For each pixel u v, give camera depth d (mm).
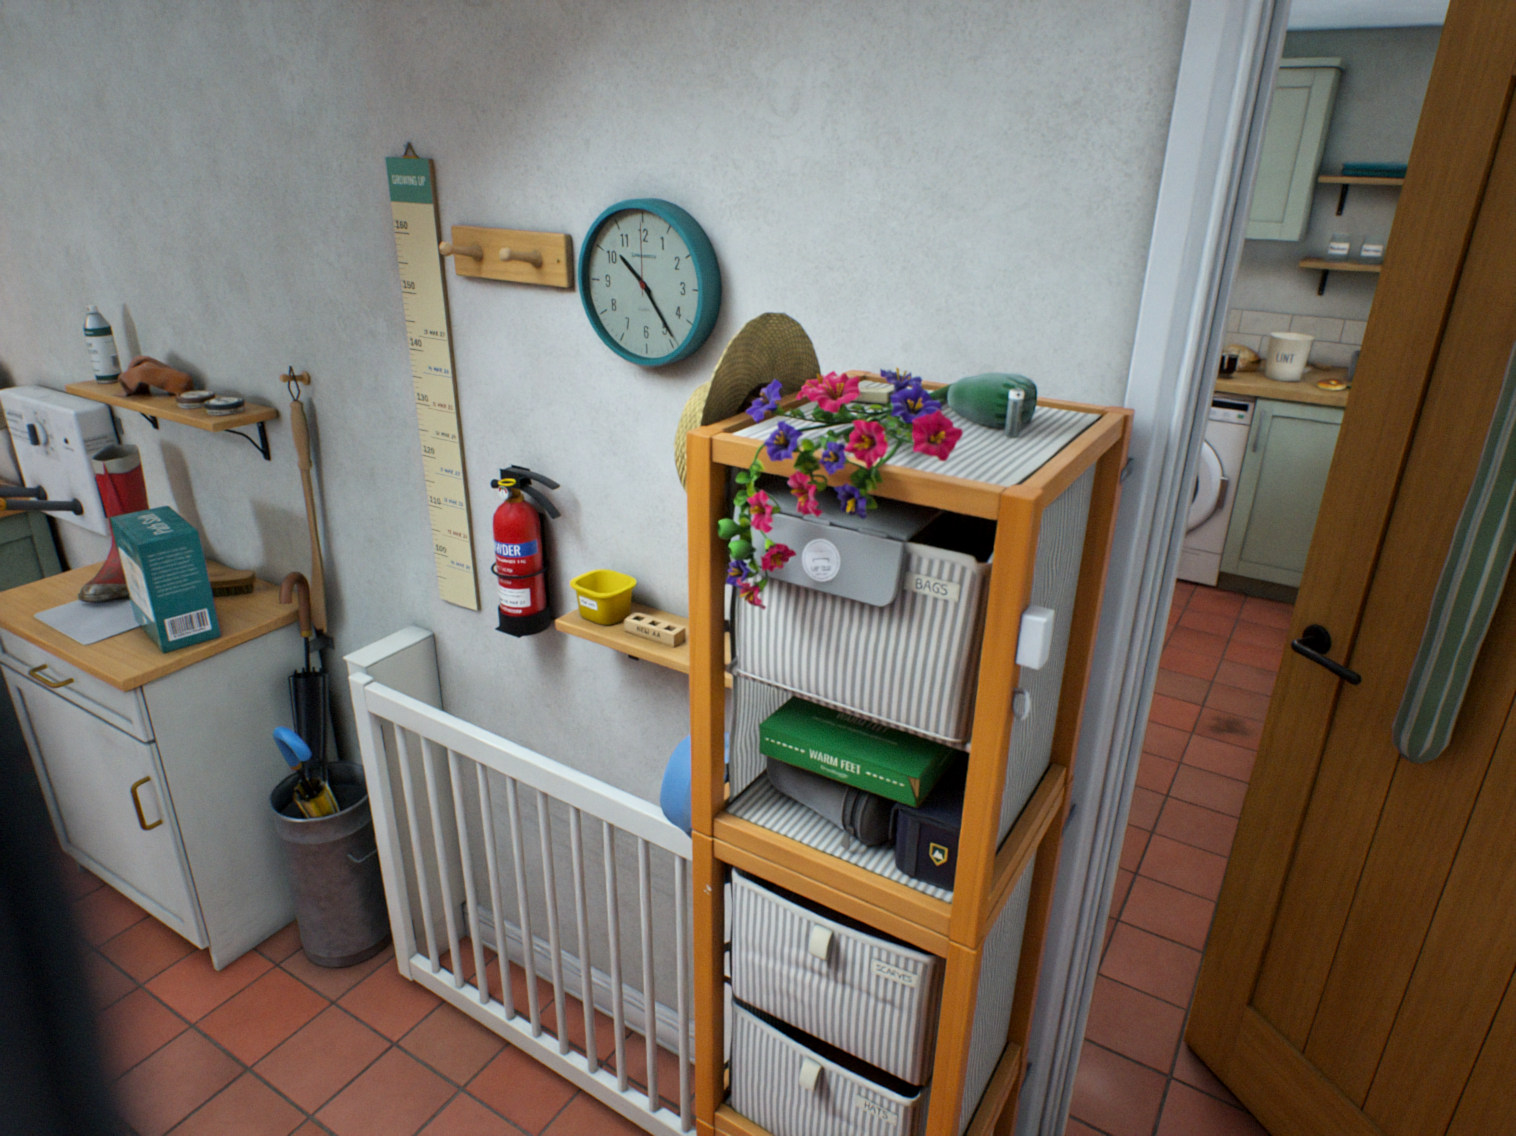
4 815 57
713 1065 1326
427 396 1801
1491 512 1306
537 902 2179
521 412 1701
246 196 1903
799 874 1123
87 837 2376
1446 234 1376
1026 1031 1458
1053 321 1177
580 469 1672
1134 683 1273
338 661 2287
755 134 1300
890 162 1218
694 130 1346
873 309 1294
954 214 1197
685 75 1326
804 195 1292
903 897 1053
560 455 1686
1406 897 1578
